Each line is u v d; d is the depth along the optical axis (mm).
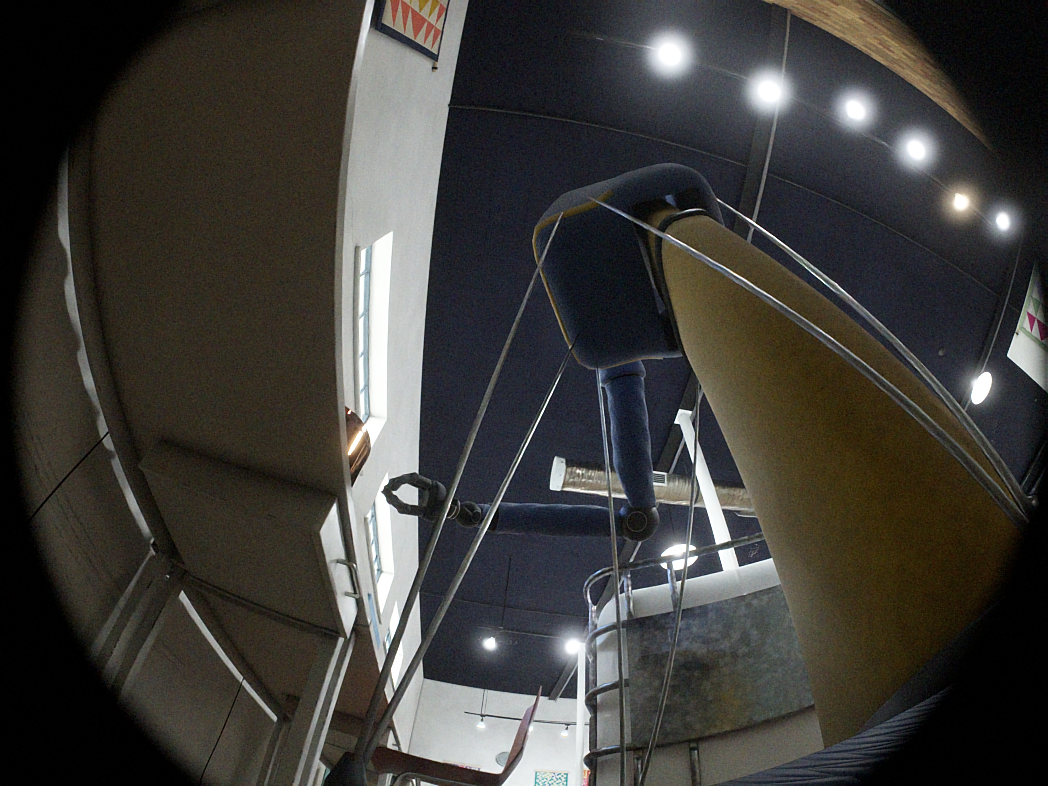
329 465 730
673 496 4104
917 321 3913
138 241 548
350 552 838
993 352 3910
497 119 3456
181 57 401
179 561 901
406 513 1158
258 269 571
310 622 857
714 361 548
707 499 3525
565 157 3587
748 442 453
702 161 3490
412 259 3503
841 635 215
